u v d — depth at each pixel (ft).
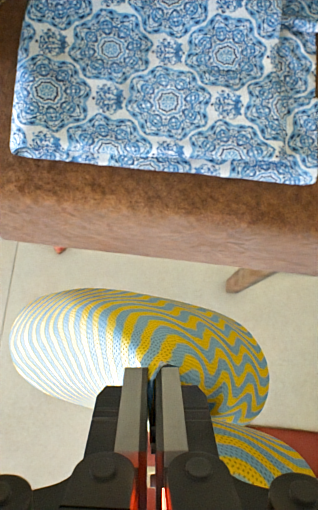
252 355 0.891
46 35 1.364
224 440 0.460
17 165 1.301
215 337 0.713
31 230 1.591
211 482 0.263
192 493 0.255
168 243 1.565
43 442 3.348
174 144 1.302
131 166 1.299
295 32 1.440
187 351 0.509
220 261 1.750
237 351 0.801
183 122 1.329
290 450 0.548
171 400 0.351
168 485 0.263
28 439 3.347
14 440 3.340
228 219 1.308
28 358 0.802
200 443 0.321
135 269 3.662
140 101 1.336
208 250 1.599
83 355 0.590
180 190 1.309
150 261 3.682
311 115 1.371
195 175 1.325
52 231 1.572
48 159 1.311
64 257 3.653
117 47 1.386
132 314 0.570
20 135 1.248
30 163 1.305
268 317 3.634
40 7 1.364
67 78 1.332
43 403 3.406
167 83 1.354
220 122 1.335
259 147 1.306
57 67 1.334
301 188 1.334
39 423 3.374
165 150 1.297
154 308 0.635
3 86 1.354
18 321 0.885
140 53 1.386
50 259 3.643
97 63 1.363
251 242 1.429
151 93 1.343
